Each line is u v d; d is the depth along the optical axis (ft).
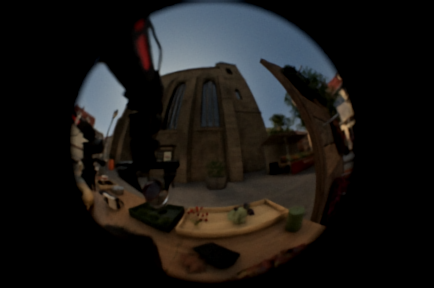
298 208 0.355
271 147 19.186
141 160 0.393
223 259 0.170
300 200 2.667
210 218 0.872
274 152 18.722
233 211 0.889
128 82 0.183
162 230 0.465
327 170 0.340
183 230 0.498
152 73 0.266
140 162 0.390
